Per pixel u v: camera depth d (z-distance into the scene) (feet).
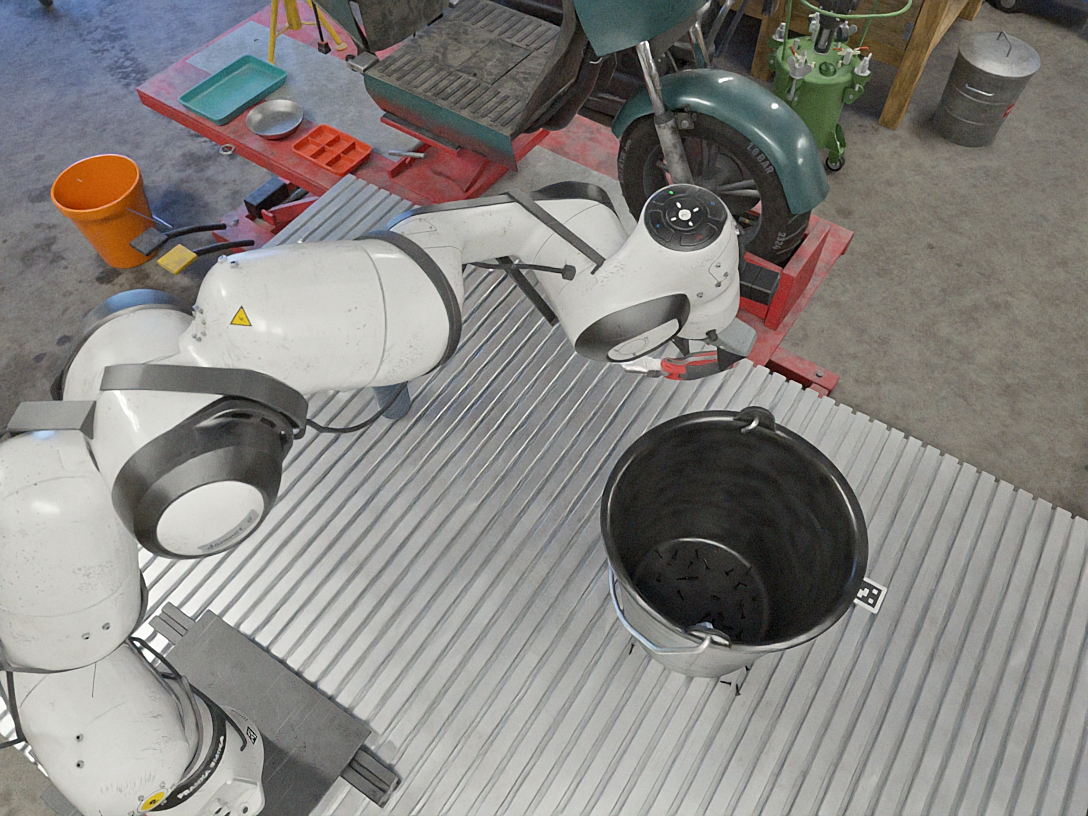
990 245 8.466
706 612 3.752
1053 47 10.584
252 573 3.913
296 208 8.053
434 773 3.392
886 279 8.198
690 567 3.880
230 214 8.640
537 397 4.488
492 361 4.637
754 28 10.839
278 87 7.402
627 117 5.279
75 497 1.754
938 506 4.075
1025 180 9.053
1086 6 11.182
